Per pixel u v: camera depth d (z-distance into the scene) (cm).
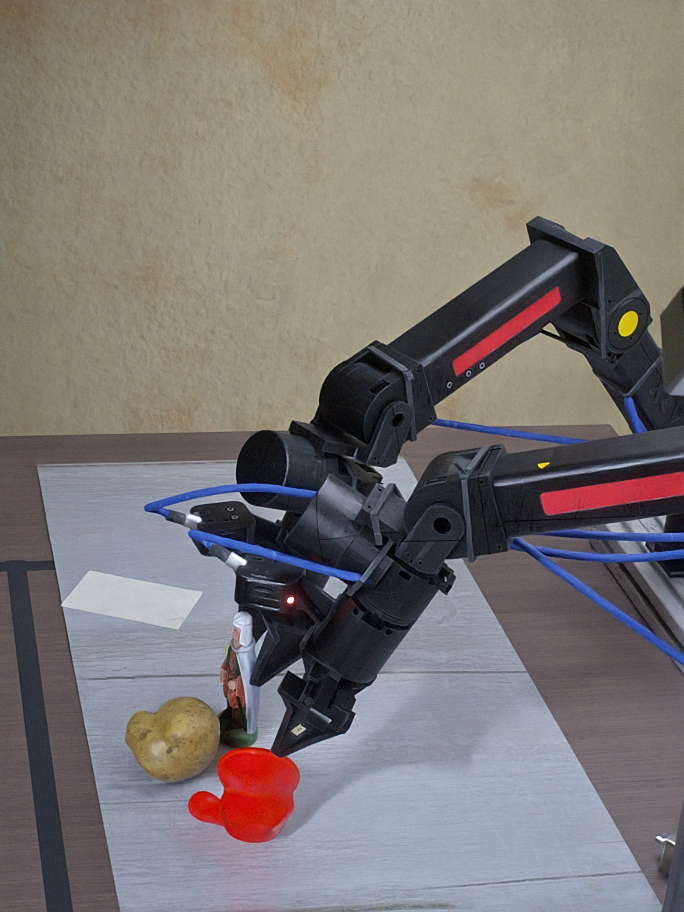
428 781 162.1
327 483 140.1
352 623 141.7
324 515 139.0
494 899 148.2
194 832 153.1
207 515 156.5
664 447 130.8
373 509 138.6
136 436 220.9
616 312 165.7
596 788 163.4
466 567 197.7
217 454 218.2
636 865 153.5
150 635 180.4
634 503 132.0
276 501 152.0
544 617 189.9
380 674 177.3
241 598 143.2
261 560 145.5
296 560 140.5
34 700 169.0
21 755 161.2
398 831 155.3
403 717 170.9
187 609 185.2
